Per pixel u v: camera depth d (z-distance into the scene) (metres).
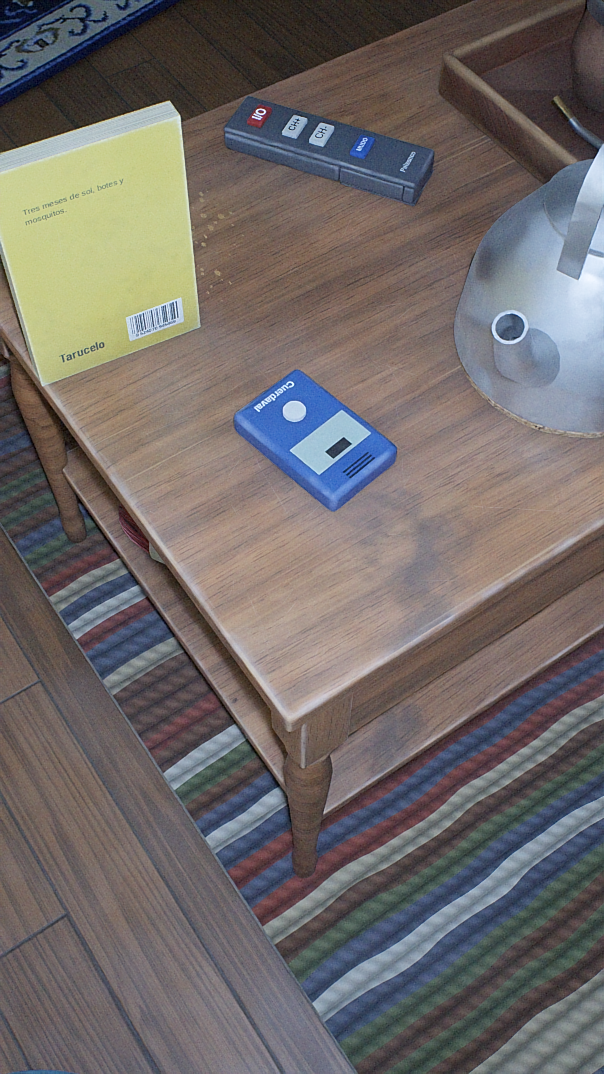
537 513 0.753
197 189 0.917
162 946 1.028
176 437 0.782
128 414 0.792
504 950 1.026
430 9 1.804
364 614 0.710
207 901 1.050
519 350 0.665
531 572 0.735
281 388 0.781
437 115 0.972
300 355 0.824
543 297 0.722
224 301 0.851
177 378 0.810
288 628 0.704
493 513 0.752
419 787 1.107
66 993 1.005
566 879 1.062
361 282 0.864
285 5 1.804
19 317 0.760
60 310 0.756
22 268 0.712
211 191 0.916
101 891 1.054
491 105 0.932
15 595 1.221
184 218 0.746
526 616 0.853
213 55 1.731
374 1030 0.989
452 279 0.867
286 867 1.063
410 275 0.869
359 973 1.014
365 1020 0.993
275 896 1.049
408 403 0.801
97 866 1.066
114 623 1.199
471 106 0.955
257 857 1.068
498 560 0.733
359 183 0.913
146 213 0.727
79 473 1.131
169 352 0.823
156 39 1.751
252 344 0.829
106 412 0.793
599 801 1.103
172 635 1.192
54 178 0.671
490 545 0.739
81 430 0.784
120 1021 0.994
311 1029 0.993
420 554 0.734
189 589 0.723
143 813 1.094
